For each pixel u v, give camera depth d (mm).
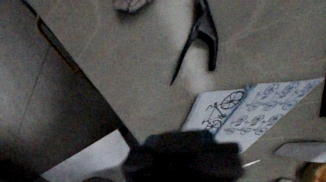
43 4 181
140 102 256
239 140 264
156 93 238
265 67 184
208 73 201
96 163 422
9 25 690
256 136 248
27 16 649
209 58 188
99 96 884
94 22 184
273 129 244
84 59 220
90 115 1013
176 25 171
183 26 170
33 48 748
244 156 302
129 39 190
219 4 152
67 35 201
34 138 1366
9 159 1832
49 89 918
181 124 274
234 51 178
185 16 163
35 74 858
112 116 980
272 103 206
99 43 200
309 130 233
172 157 76
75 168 471
